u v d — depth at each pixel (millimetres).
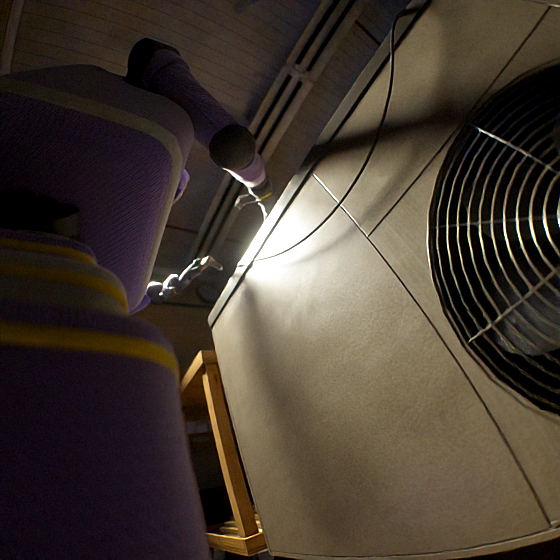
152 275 3543
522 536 152
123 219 356
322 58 1827
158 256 3498
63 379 110
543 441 170
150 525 89
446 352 274
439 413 265
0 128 226
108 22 1466
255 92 2325
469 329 763
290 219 575
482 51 246
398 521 265
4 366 96
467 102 270
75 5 1264
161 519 94
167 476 113
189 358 2971
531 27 185
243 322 685
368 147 413
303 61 1827
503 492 184
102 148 285
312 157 532
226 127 450
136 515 88
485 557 300
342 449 369
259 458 542
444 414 260
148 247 423
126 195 332
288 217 583
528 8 180
